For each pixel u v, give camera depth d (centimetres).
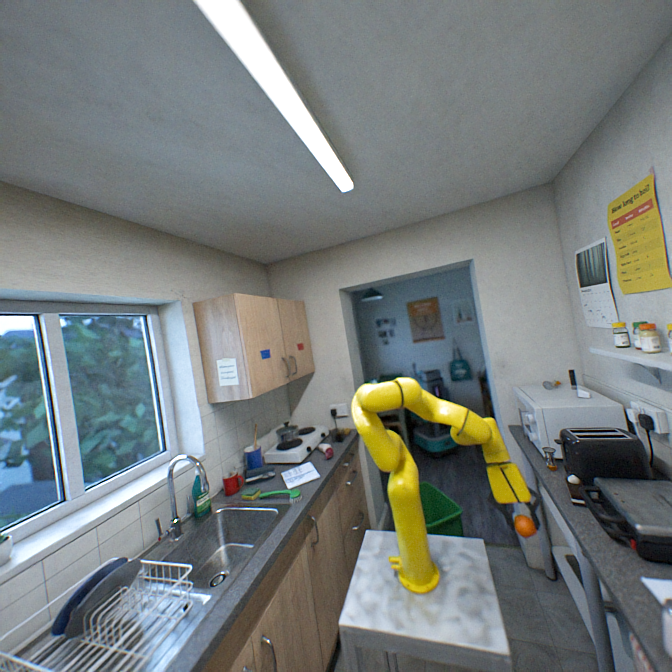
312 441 198.5
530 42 82.9
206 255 184.2
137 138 93.0
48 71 69.9
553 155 147.7
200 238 173.8
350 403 227.0
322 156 104.7
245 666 97.4
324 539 156.2
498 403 193.3
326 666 141.5
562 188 166.3
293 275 238.1
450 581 88.9
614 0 75.3
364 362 486.9
